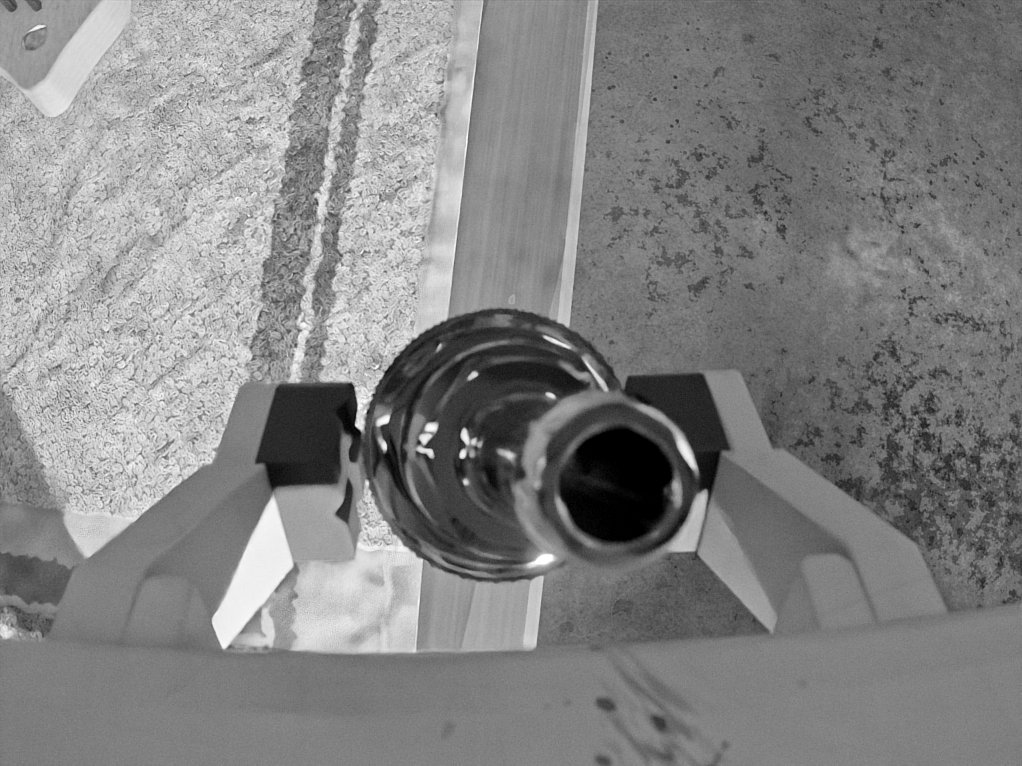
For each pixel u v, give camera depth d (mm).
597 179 1250
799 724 54
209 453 243
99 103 270
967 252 1238
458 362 85
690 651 61
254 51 275
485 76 278
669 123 1276
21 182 263
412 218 261
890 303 1214
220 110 270
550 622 1100
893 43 1328
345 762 53
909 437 1166
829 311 1209
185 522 81
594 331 1195
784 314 1206
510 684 58
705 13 1329
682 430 94
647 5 1330
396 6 280
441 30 278
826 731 54
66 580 233
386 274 256
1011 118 1302
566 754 53
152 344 250
